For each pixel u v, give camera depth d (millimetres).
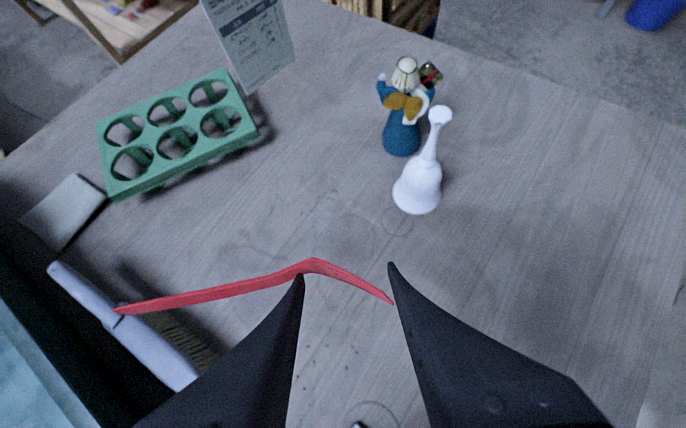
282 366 104
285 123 558
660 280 389
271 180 509
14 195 549
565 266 407
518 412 71
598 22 1614
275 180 509
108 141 522
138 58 678
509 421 69
